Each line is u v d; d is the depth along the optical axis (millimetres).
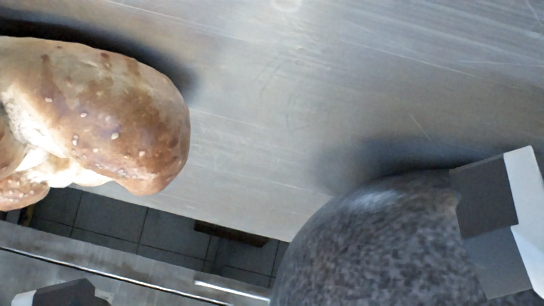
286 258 526
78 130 441
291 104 487
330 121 497
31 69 434
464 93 430
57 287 194
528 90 413
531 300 446
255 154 572
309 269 494
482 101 434
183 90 500
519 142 469
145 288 2442
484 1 352
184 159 476
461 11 363
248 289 2473
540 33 364
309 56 430
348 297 468
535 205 163
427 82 428
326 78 448
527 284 174
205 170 623
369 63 423
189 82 488
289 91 472
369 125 491
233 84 479
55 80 434
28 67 434
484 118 451
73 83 435
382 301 458
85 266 2432
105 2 421
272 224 713
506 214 165
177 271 2460
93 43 467
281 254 3155
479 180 172
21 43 440
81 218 3098
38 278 2412
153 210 3136
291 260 516
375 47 407
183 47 449
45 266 2422
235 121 527
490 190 169
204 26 424
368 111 474
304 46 421
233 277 3115
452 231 462
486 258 169
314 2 382
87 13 436
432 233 463
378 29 391
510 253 168
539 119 438
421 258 458
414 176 505
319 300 480
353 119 488
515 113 438
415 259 459
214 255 3125
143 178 461
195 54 454
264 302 2470
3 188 500
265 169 594
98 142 443
